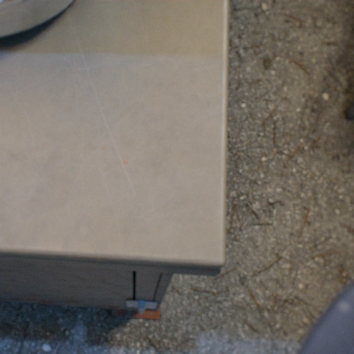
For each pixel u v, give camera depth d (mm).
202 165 363
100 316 1271
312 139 1359
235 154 1358
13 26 371
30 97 381
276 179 1337
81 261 365
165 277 656
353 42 1421
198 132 369
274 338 1242
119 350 1250
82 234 355
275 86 1399
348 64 1406
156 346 1249
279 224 1308
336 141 1355
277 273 1279
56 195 362
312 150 1351
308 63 1412
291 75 1405
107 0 398
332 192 1322
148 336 1255
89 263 369
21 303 1287
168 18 392
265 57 1421
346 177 1330
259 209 1319
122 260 352
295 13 1450
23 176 367
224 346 1242
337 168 1337
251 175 1342
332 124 1363
